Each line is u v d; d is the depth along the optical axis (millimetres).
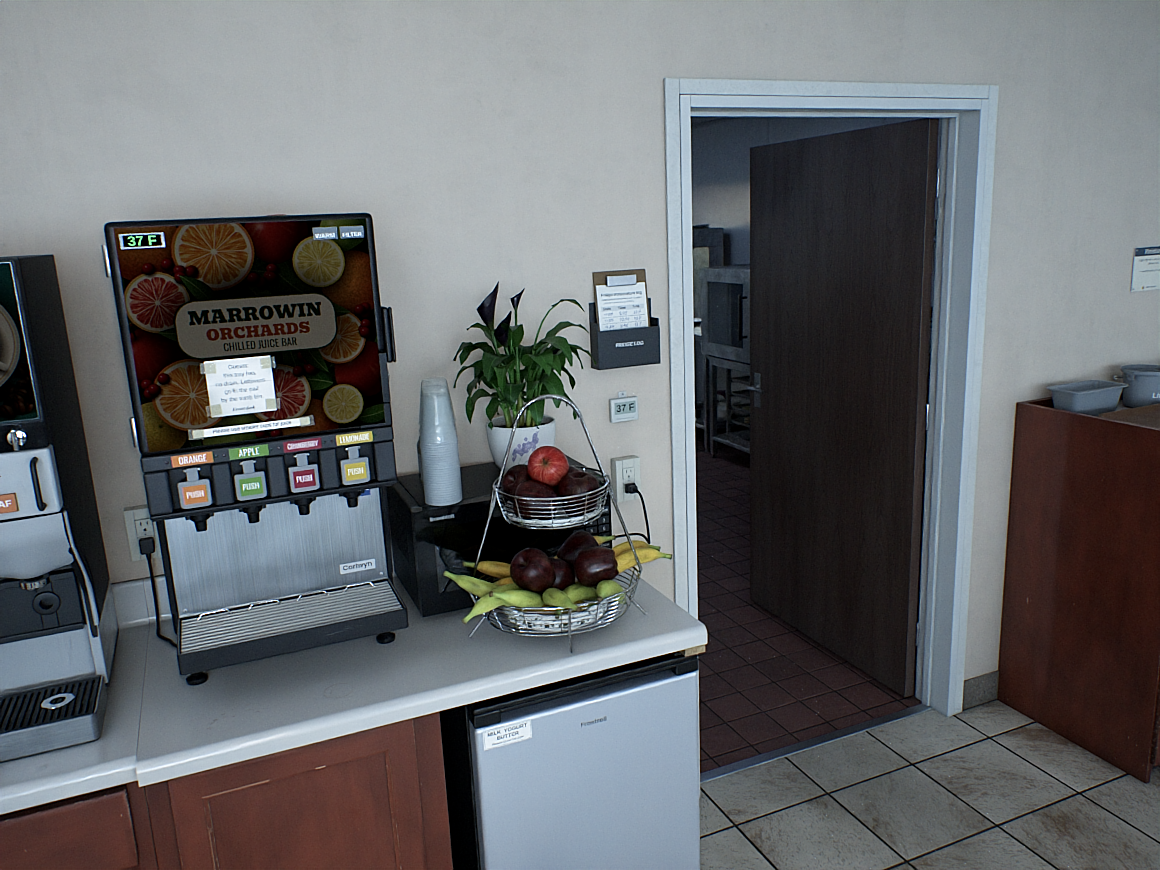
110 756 1483
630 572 2161
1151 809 2601
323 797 1649
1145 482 2591
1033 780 2755
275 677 1724
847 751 2947
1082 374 3075
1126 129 2934
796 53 2396
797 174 3419
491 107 2103
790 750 2959
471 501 1932
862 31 2464
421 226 2091
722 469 6314
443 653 1791
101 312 1865
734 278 5948
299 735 1551
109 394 1900
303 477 1581
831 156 3229
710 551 4772
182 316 1452
